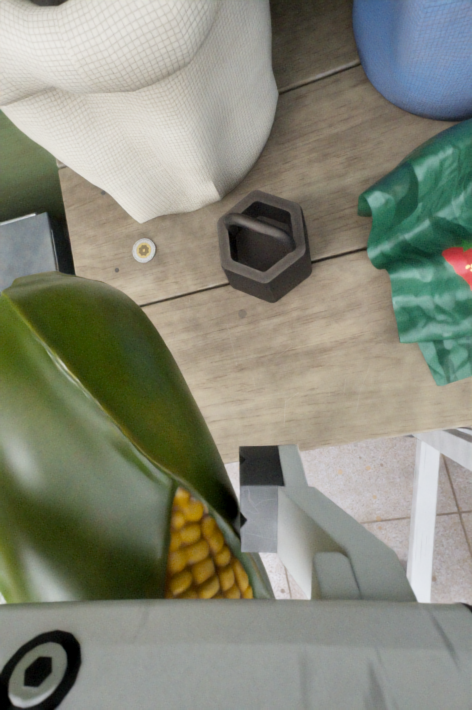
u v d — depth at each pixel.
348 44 0.370
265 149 0.380
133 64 0.191
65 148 0.272
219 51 0.242
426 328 0.321
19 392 0.086
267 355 0.364
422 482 0.705
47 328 0.091
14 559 0.083
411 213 0.323
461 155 0.305
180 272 0.388
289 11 0.385
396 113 0.357
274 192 0.375
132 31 0.180
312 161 0.369
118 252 0.404
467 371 0.327
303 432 0.352
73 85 0.200
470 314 0.313
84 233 0.413
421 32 0.262
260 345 0.366
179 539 0.083
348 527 0.071
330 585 0.060
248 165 0.366
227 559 0.089
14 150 0.637
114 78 0.196
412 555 0.702
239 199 0.381
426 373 0.335
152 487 0.084
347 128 0.365
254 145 0.351
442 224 0.339
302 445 0.351
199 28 0.190
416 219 0.332
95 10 0.175
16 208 0.799
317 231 0.363
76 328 0.093
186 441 0.092
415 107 0.337
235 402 0.366
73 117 0.253
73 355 0.089
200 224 0.387
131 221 0.403
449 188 0.326
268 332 0.365
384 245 0.344
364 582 0.061
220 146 0.314
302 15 0.382
